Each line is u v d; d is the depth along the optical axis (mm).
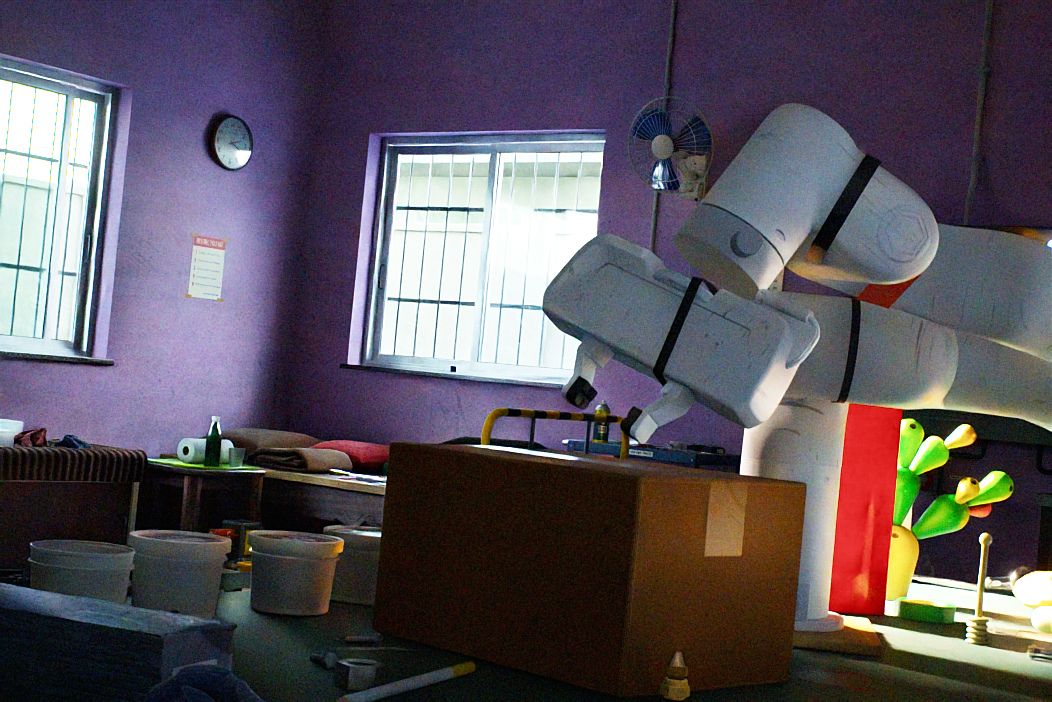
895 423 1765
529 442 5081
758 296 1118
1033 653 1537
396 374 7945
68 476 6605
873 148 6584
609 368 7237
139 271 7491
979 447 6242
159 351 7620
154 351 7595
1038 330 1229
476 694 1122
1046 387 1428
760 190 1128
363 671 1098
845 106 6669
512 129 7646
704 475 1248
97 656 910
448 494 1296
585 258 1186
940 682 1355
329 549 1398
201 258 7794
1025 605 1935
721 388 1076
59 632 920
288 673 1135
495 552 1252
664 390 1106
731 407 1068
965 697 1293
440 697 1100
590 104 7400
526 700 1117
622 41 7324
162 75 7528
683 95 7119
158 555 1307
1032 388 1438
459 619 1275
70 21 7088
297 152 8281
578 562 1189
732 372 1079
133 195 7434
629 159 7257
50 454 6530
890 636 1608
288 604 1389
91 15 7177
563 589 1198
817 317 1451
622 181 7270
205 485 6892
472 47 7820
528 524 1229
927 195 6437
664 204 7135
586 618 1179
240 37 7910
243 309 8043
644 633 1163
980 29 6361
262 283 8138
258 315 8130
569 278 1186
